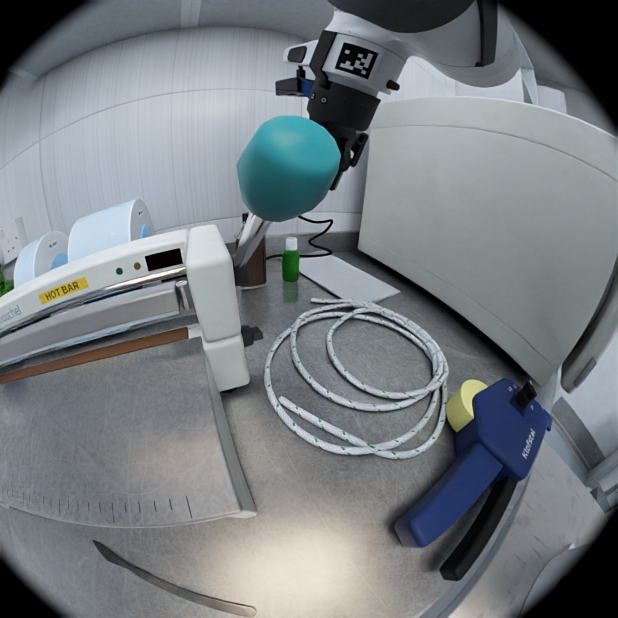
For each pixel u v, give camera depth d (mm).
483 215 224
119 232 193
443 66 52
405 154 314
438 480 123
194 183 356
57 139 140
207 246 149
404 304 373
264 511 123
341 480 146
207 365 161
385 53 73
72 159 191
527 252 171
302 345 281
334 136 187
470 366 243
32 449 54
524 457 87
